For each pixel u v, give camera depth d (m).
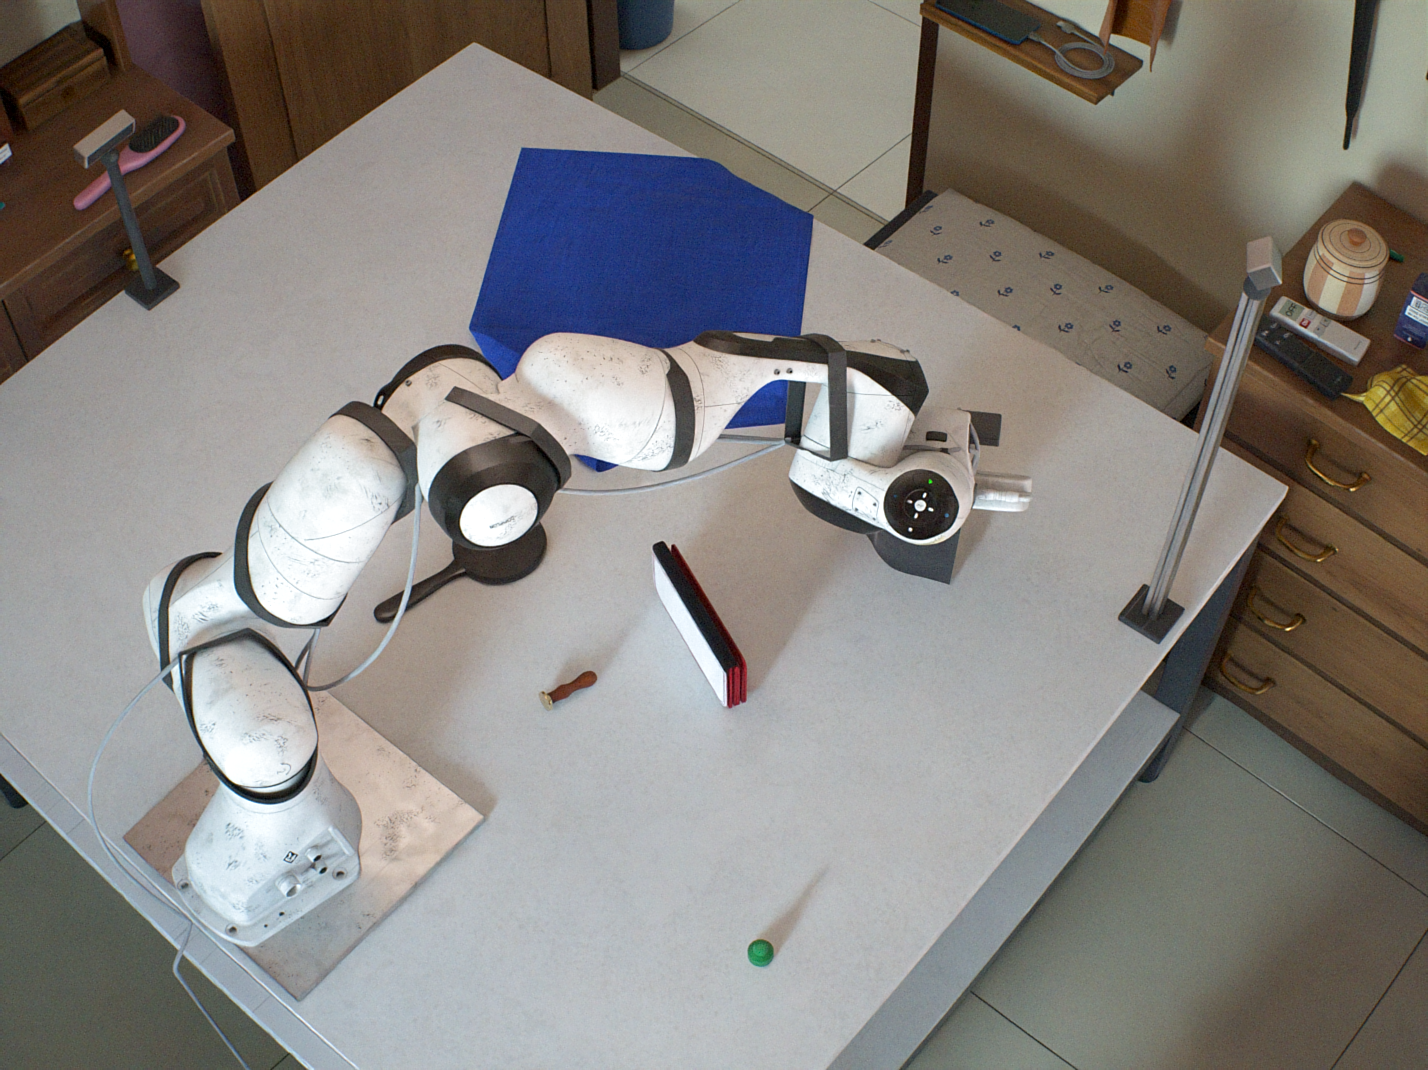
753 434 2.237
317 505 1.479
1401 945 2.572
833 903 1.843
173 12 2.888
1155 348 2.750
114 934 2.587
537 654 2.035
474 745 1.960
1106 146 2.818
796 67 3.863
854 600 2.082
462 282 2.404
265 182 3.089
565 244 2.446
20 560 2.113
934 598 2.084
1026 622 2.063
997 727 1.975
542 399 1.506
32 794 1.912
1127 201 2.866
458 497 1.456
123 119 2.172
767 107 3.775
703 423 1.577
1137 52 2.637
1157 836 2.705
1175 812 2.731
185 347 2.334
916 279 2.408
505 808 1.912
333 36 3.017
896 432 1.704
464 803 1.902
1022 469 2.204
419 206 2.500
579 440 1.530
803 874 1.864
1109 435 2.239
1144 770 2.578
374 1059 1.728
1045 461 2.212
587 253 2.434
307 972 1.774
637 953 1.807
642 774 1.939
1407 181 2.415
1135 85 2.685
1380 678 2.478
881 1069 2.237
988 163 3.046
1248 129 2.577
